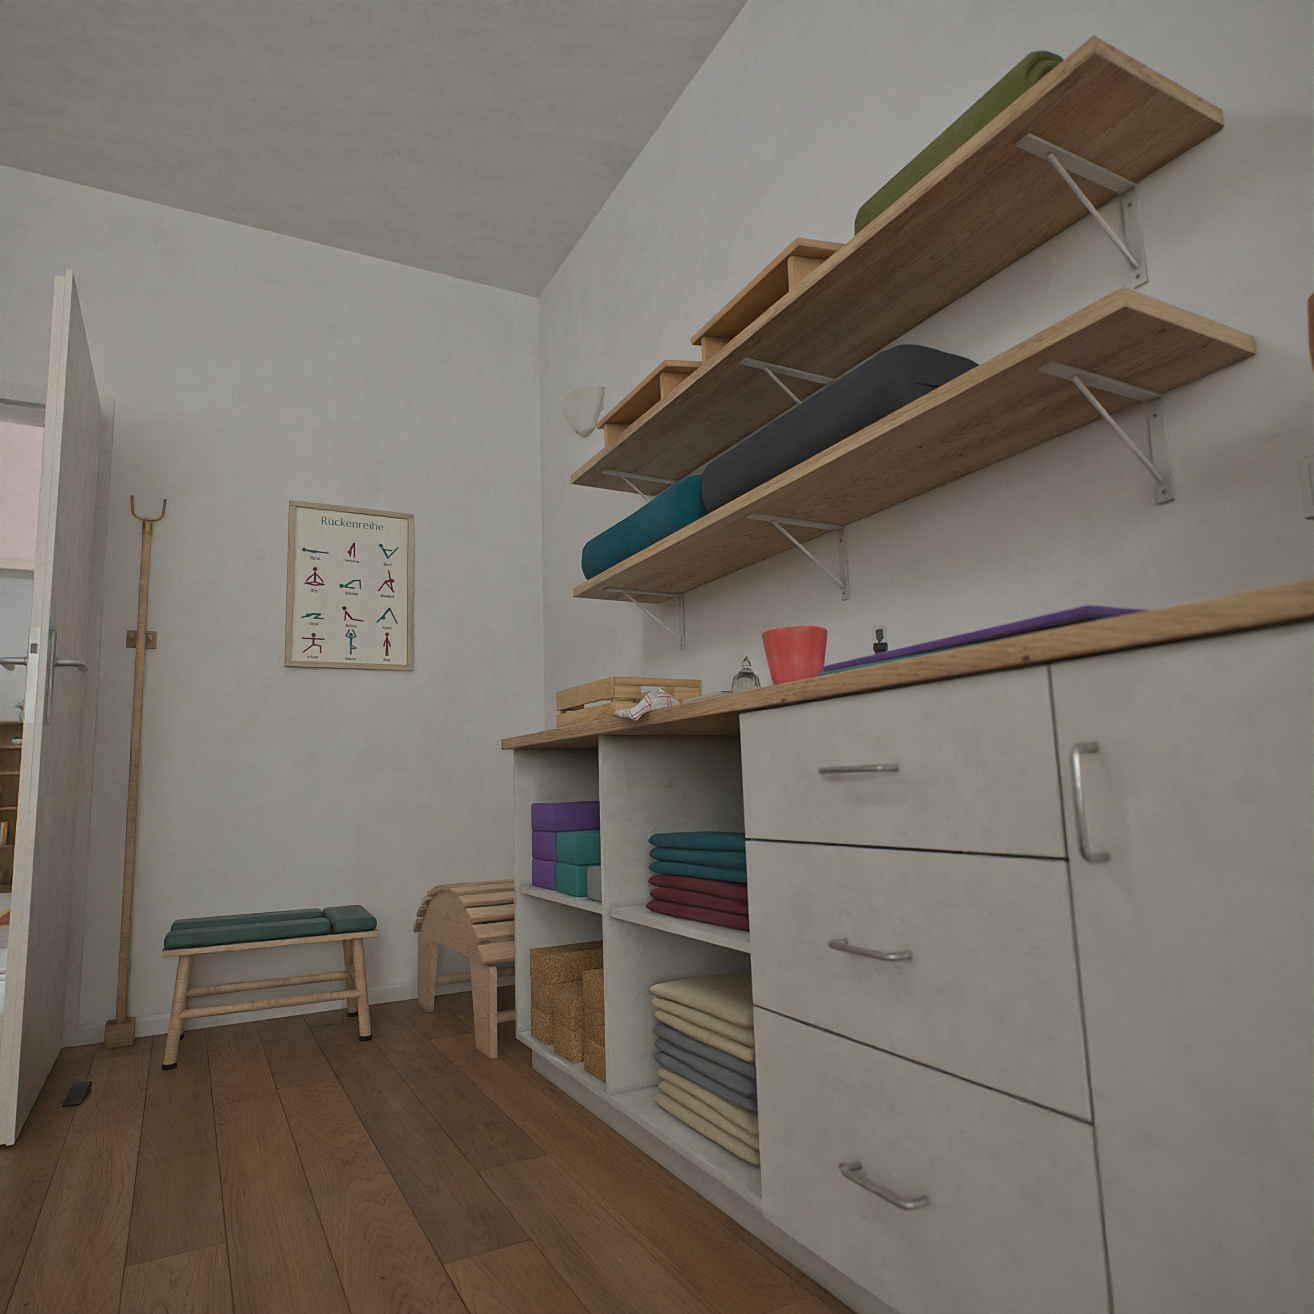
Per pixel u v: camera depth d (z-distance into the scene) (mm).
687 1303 1282
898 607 1863
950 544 1742
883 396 1508
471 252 3600
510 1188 1672
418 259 3636
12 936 2016
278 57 2624
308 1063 2505
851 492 1789
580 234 3507
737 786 2141
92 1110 2176
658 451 2485
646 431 2343
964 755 1036
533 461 3821
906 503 1854
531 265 3703
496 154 3052
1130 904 849
